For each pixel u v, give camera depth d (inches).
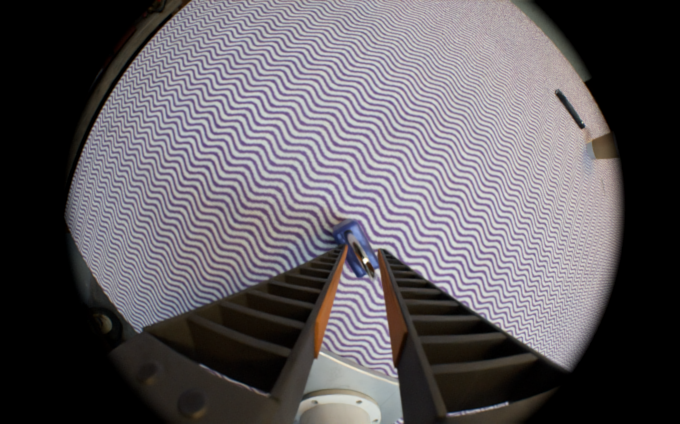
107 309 29.13
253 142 7.10
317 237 7.17
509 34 8.46
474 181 7.69
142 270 6.53
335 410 5.72
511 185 7.86
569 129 8.57
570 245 8.22
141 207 6.62
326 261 3.52
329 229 7.21
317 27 7.43
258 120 7.14
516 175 7.90
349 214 7.27
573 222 8.29
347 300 7.17
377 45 7.59
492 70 8.07
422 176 7.51
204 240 6.85
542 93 8.41
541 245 7.96
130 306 6.35
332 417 5.34
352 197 7.30
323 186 7.24
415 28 7.80
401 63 7.64
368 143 7.40
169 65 6.85
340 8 7.56
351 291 7.20
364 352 7.15
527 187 7.95
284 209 7.12
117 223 6.45
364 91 7.46
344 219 7.26
